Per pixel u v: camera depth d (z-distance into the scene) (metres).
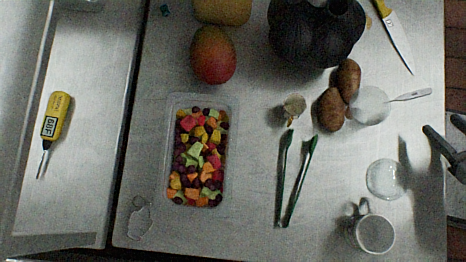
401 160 0.997
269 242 0.957
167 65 1.055
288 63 1.054
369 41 1.066
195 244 0.957
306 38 0.917
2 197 0.558
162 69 1.053
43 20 0.615
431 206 0.972
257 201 0.978
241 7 0.976
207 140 0.946
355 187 0.984
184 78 1.047
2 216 0.552
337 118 0.974
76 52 1.065
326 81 1.043
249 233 0.962
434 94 1.033
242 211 0.973
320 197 0.979
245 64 1.054
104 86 1.044
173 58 1.060
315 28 0.909
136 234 0.963
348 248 0.953
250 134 1.014
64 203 0.980
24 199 0.983
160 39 1.071
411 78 1.043
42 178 0.994
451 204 1.602
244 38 1.070
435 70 1.047
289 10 0.874
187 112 0.962
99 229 0.966
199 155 0.945
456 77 1.989
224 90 1.039
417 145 1.005
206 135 0.945
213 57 0.956
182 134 0.944
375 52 1.059
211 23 1.080
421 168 0.992
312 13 0.915
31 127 0.596
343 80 0.998
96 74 1.051
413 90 1.036
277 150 1.005
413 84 1.039
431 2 1.089
